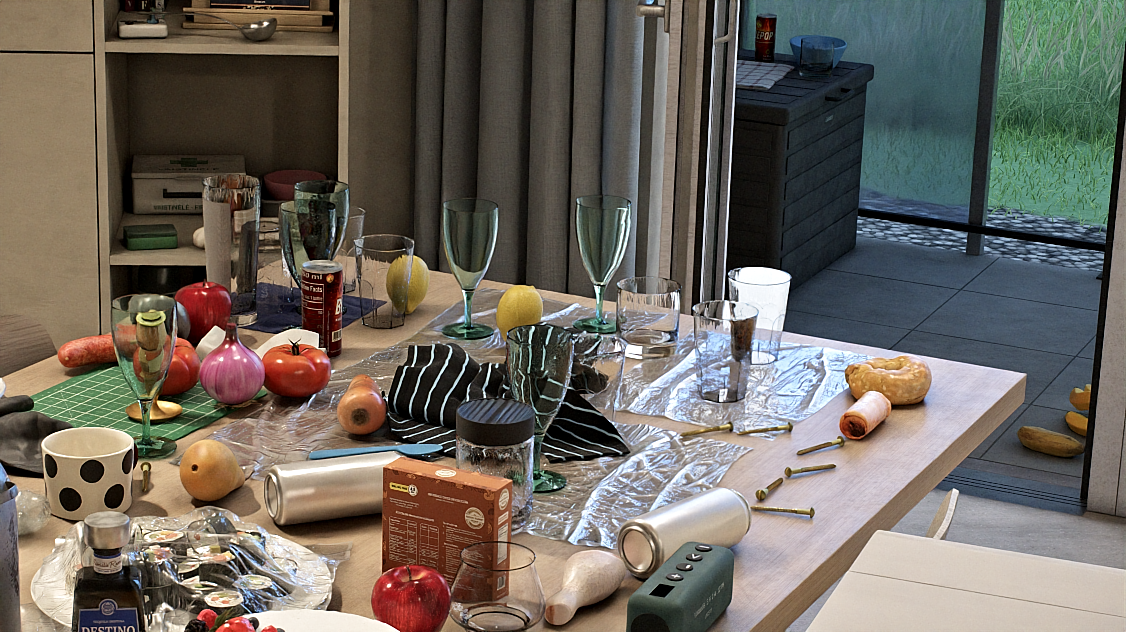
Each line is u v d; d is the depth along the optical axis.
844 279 6.496
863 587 1.750
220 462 2.770
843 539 2.761
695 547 2.546
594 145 4.909
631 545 2.637
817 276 6.514
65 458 2.713
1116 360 4.871
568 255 5.091
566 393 2.993
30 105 4.581
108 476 2.728
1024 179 7.978
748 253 6.249
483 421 2.692
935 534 2.797
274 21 4.602
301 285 3.290
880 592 1.743
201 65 5.068
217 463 2.768
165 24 4.609
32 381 3.178
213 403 3.114
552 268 5.000
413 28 5.052
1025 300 6.367
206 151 5.122
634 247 4.958
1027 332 6.105
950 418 3.159
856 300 6.318
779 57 6.699
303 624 2.331
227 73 5.078
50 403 3.094
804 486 2.913
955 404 3.211
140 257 4.684
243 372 3.061
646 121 5.034
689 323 3.507
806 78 6.445
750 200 6.210
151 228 4.748
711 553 2.537
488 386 3.083
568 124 4.926
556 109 4.905
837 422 3.130
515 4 4.880
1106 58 9.452
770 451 3.022
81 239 4.663
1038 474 5.167
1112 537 4.848
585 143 4.908
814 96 6.263
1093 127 8.921
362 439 3.014
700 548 2.543
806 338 3.459
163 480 2.863
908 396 3.183
